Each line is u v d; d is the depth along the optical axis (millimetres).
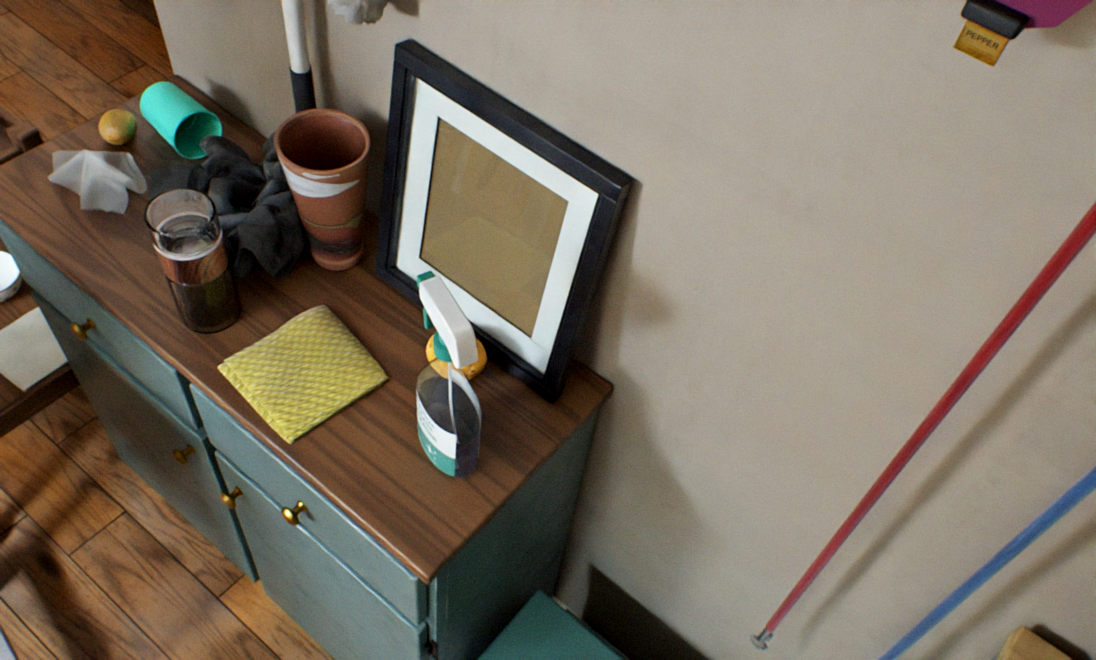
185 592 1810
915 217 768
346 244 1227
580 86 923
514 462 1119
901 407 903
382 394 1160
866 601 1131
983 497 906
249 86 1358
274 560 1506
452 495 1086
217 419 1207
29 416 1725
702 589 1379
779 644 1328
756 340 977
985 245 743
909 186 754
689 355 1065
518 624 1401
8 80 2611
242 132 1414
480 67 1003
